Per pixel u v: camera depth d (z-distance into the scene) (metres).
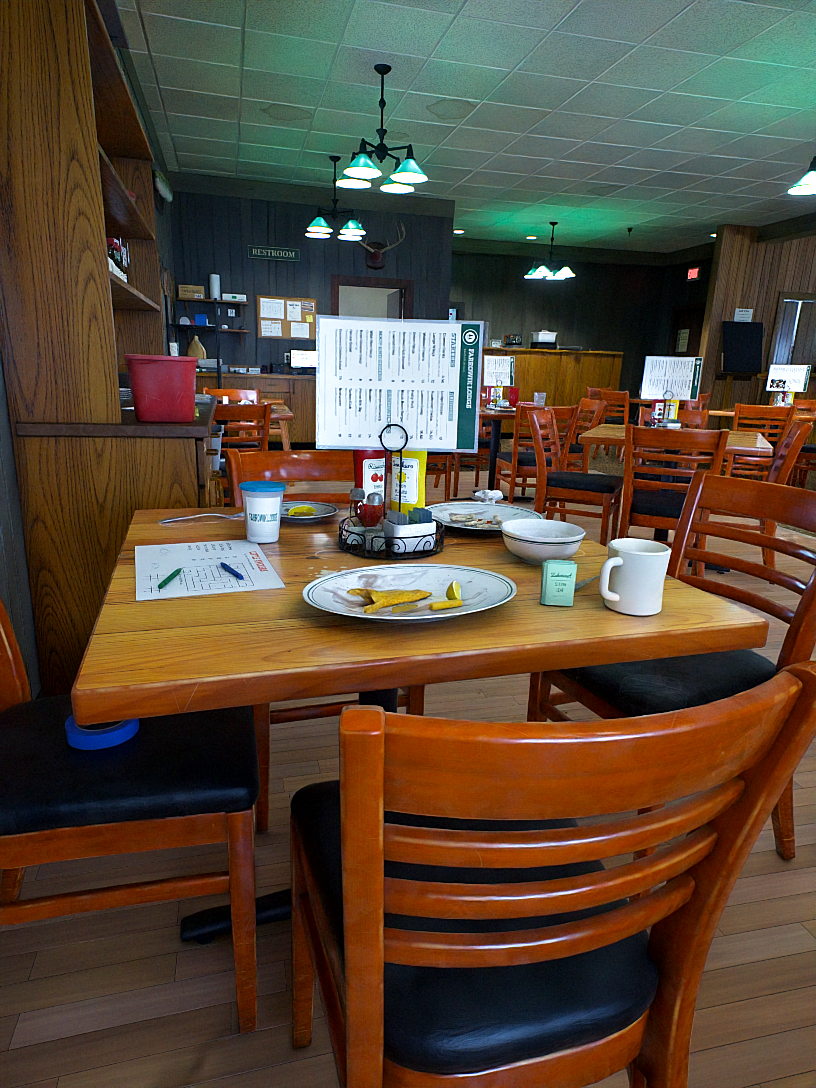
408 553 1.249
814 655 2.777
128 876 1.488
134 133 2.680
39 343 1.798
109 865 1.518
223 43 4.608
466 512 1.559
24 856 0.997
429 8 4.062
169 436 1.923
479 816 0.523
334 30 4.363
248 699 0.760
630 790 0.527
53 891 1.444
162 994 1.222
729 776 0.583
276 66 4.924
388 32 4.364
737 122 5.760
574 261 11.903
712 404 10.325
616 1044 0.726
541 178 7.548
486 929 0.778
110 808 1.004
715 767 0.557
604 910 0.812
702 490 1.742
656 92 5.173
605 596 0.957
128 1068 1.100
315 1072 1.099
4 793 0.995
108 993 1.223
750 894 1.500
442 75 4.967
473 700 2.301
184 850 1.568
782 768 0.617
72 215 1.744
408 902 0.588
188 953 1.304
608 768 0.507
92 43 1.928
